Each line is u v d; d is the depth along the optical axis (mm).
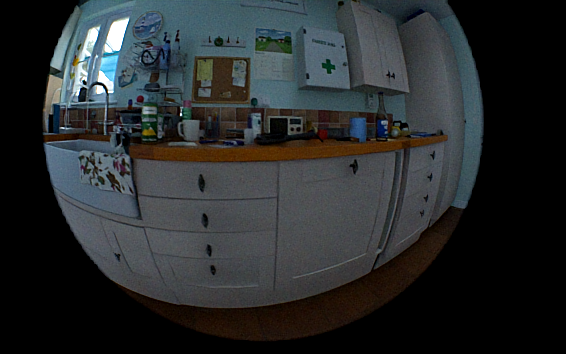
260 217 574
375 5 1502
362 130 679
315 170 617
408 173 734
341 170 639
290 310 562
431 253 583
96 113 965
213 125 1062
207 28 1165
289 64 1269
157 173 512
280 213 588
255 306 602
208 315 482
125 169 472
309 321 444
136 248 476
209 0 1169
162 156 496
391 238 733
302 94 1287
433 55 1072
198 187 538
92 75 1035
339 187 645
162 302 476
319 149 596
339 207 645
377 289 549
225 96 1171
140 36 1043
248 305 596
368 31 1166
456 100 1001
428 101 1215
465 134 1059
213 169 550
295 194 600
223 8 1190
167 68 1005
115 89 1017
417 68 1314
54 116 540
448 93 958
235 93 1184
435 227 897
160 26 1068
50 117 533
